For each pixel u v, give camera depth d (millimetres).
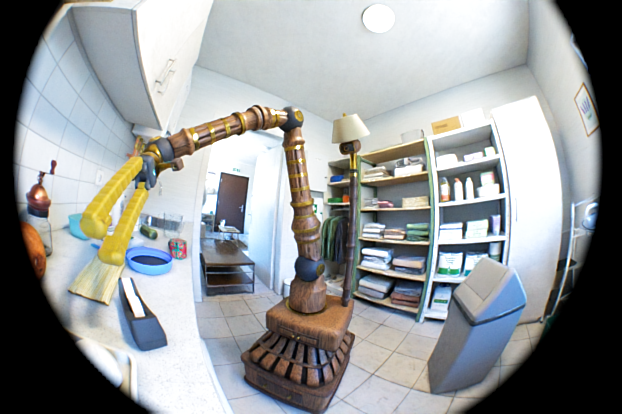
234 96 1800
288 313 540
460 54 997
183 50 585
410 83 1650
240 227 5353
